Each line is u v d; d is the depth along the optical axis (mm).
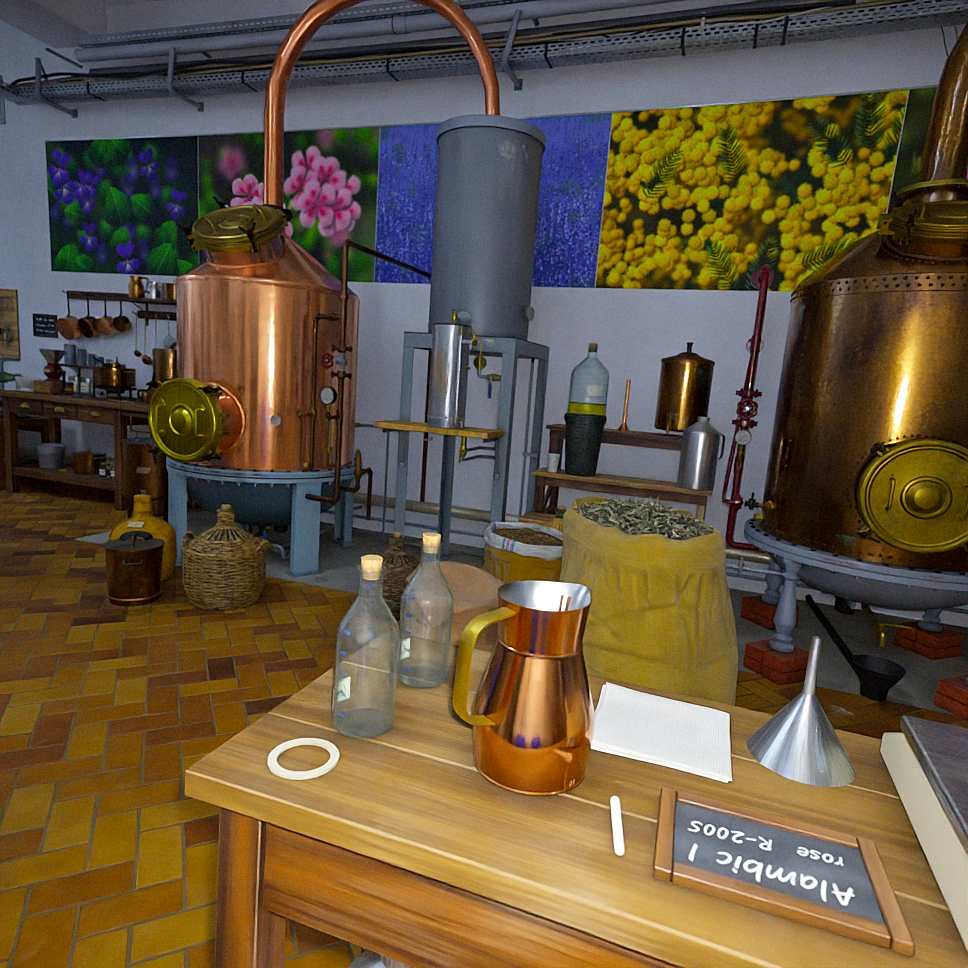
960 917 564
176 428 3790
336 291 4103
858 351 2898
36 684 2628
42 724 2356
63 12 5415
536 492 4090
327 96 5163
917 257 2779
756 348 3372
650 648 2301
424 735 813
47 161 6165
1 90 5702
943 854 611
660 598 2305
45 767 2121
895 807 746
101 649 2965
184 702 2558
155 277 5931
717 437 3725
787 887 600
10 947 1499
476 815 674
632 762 789
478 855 619
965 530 2635
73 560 4171
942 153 3024
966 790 608
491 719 715
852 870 629
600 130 4516
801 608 4269
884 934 554
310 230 5351
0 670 2724
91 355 6169
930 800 655
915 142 3945
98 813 1928
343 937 711
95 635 3107
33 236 6343
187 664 2872
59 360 5785
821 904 584
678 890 596
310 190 5307
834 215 4120
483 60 3912
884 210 4033
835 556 2961
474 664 1022
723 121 4262
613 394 4702
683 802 706
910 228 2728
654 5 4323
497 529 3454
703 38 4031
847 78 4023
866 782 790
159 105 5690
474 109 4791
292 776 711
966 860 563
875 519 2731
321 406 4141
